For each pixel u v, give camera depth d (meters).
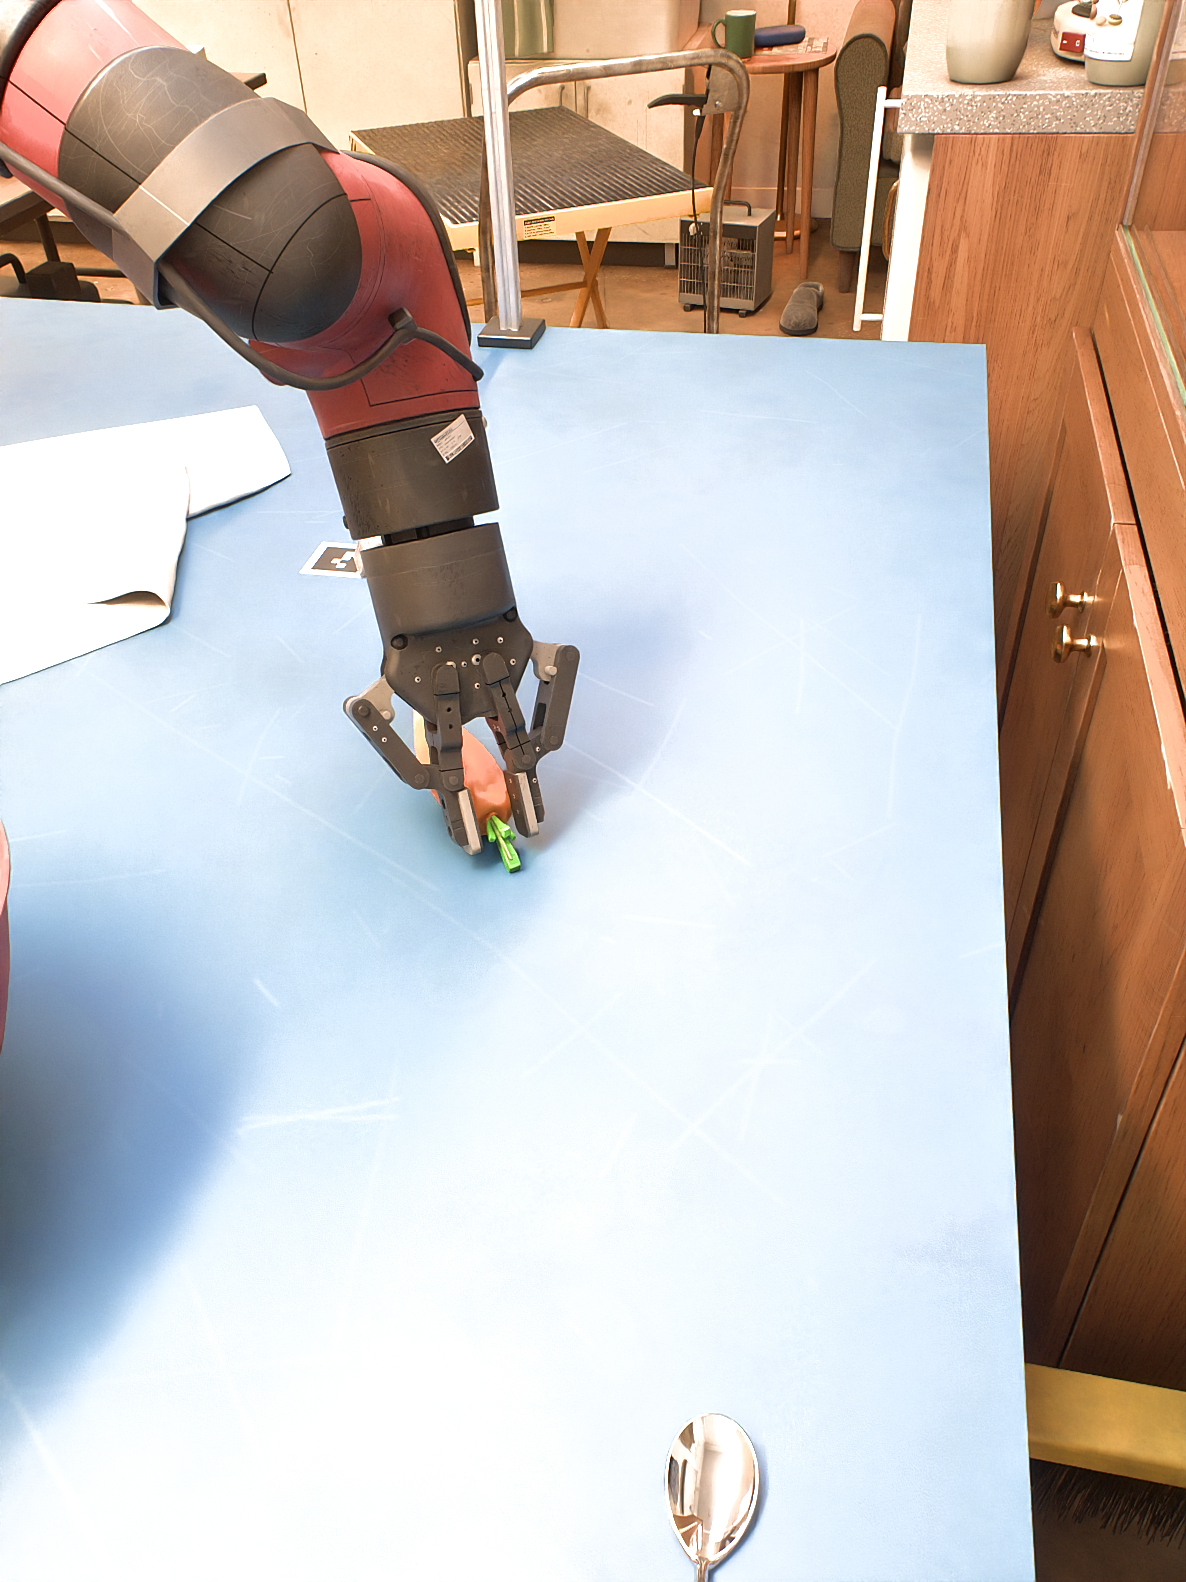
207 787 0.782
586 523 1.035
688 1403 0.482
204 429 1.203
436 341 0.591
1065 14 1.443
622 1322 0.507
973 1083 0.591
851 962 0.652
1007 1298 0.510
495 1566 0.442
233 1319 0.514
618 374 1.280
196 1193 0.560
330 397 0.625
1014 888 1.364
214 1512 0.459
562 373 1.287
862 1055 0.605
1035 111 1.351
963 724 0.806
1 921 0.498
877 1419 0.475
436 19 3.498
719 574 0.964
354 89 3.652
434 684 0.673
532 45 3.448
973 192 1.409
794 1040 0.614
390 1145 0.575
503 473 1.113
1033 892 1.245
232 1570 0.444
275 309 0.512
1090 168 1.373
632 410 1.209
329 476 1.119
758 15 3.869
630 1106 0.587
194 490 1.072
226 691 0.863
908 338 1.519
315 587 0.969
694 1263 0.525
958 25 1.350
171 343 1.388
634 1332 0.504
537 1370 0.493
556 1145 0.572
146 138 0.480
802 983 0.642
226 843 0.741
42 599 0.965
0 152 0.480
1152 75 1.241
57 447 1.181
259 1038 0.626
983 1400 0.480
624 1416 0.479
